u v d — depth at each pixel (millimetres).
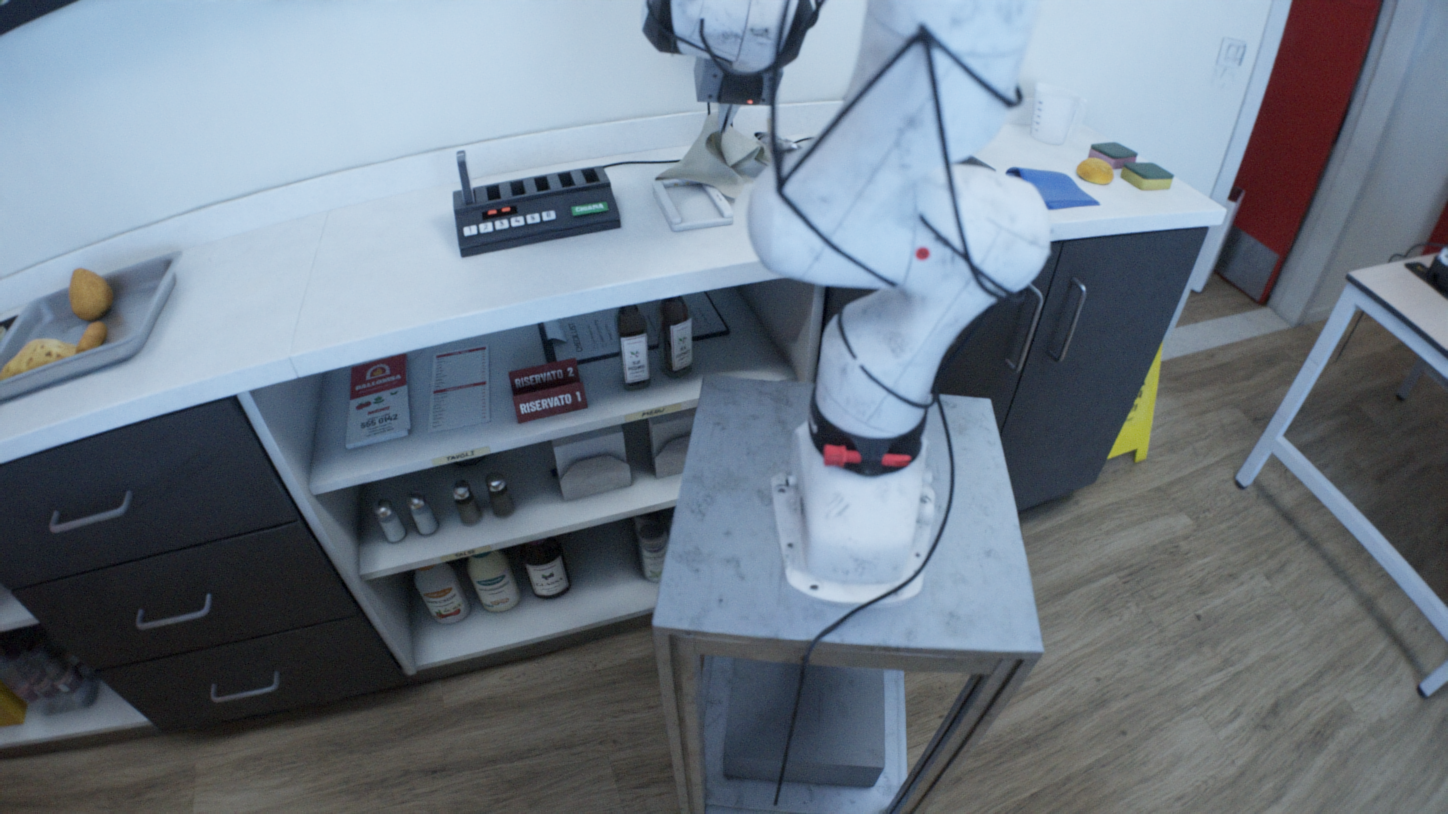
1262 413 2107
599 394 1110
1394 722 1255
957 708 796
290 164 1004
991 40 365
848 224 506
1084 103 1415
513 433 1043
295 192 1011
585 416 1073
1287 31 2071
